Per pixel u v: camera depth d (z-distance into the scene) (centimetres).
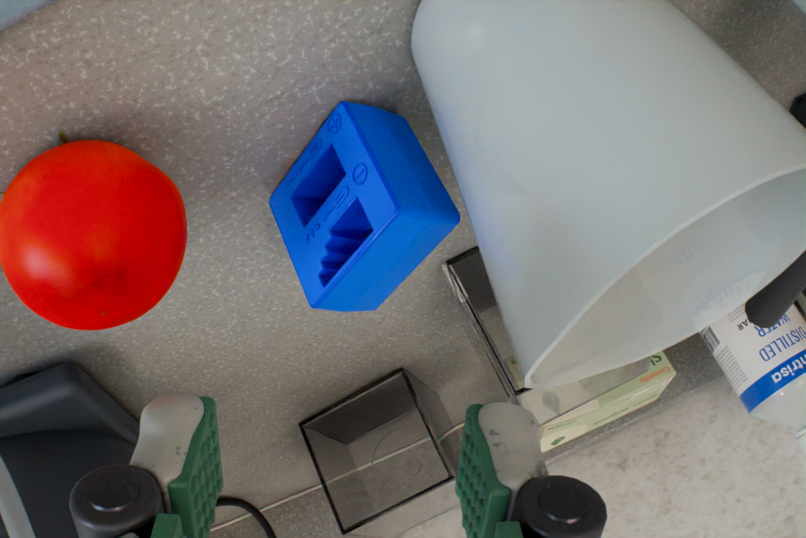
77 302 19.2
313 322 36.3
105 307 19.6
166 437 12.5
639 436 60.4
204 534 12.6
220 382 37.7
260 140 24.4
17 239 18.6
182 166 23.9
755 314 41.7
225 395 39.2
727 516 56.4
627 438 60.4
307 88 23.3
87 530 10.7
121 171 19.4
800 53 33.2
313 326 36.7
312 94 23.6
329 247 24.4
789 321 50.4
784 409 59.9
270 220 28.3
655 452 59.6
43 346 28.8
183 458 12.1
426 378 48.8
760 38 30.8
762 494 56.8
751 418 59.9
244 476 51.0
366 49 22.9
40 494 28.3
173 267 20.9
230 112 22.8
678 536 56.2
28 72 18.3
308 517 58.3
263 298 32.7
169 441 12.4
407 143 24.6
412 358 45.1
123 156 19.9
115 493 11.1
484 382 54.3
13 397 28.2
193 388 37.1
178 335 32.4
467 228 34.7
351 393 45.9
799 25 31.0
